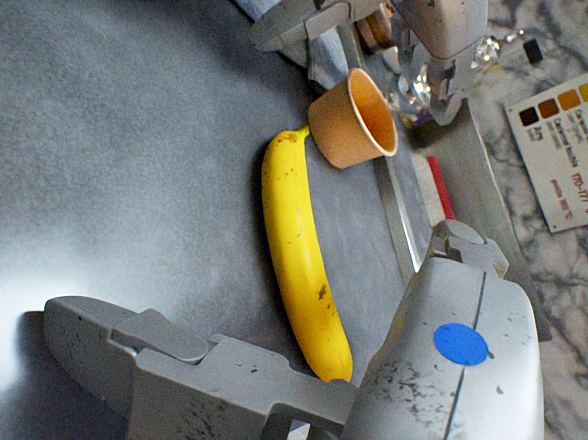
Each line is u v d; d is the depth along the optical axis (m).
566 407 0.547
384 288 0.323
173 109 0.201
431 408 0.077
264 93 0.274
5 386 0.114
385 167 0.379
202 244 0.188
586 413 0.533
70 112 0.157
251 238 0.216
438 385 0.081
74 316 0.111
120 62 0.184
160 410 0.095
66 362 0.116
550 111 0.586
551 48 0.603
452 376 0.082
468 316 0.096
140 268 0.159
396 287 0.341
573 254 0.560
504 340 0.090
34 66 0.151
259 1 0.293
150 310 0.116
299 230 0.209
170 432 0.096
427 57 0.685
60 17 0.167
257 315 0.201
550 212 0.573
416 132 0.684
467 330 0.091
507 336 0.091
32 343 0.122
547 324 0.545
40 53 0.155
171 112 0.199
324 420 0.091
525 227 0.601
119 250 0.154
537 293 0.582
